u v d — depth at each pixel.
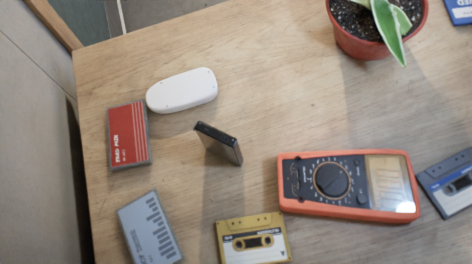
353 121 0.727
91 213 0.736
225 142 0.638
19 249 0.575
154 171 0.751
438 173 0.653
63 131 0.847
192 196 0.718
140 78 0.848
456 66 0.739
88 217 0.837
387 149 0.659
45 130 0.768
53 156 0.767
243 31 0.855
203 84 0.790
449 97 0.716
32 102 0.751
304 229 0.661
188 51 0.857
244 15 0.873
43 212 0.669
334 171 0.658
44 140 0.751
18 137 0.665
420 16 0.695
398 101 0.729
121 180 0.754
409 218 0.609
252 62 0.818
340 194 0.641
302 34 0.826
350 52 0.768
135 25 1.827
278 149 0.728
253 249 0.653
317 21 0.834
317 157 0.676
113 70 0.869
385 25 0.666
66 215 0.745
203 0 1.822
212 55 0.842
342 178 0.651
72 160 0.847
